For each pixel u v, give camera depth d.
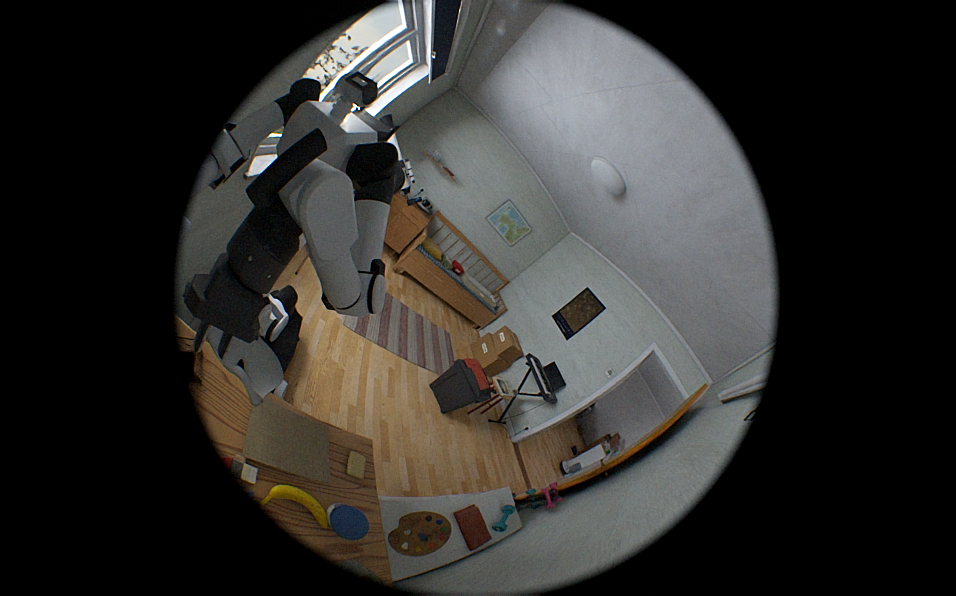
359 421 1.048
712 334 0.772
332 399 0.989
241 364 0.413
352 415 1.037
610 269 2.646
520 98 1.256
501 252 3.635
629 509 0.255
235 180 0.261
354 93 0.206
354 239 0.218
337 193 0.147
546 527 0.456
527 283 3.702
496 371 2.951
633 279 2.232
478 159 2.615
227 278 0.078
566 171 1.961
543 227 3.487
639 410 3.810
